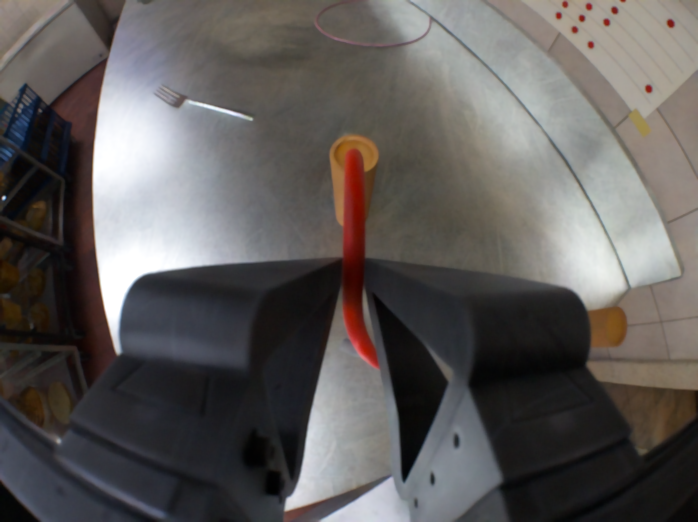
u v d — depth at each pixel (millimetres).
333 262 82
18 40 936
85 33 1325
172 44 409
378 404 256
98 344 1104
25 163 932
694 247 176
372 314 87
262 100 351
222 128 340
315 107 346
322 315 79
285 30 399
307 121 339
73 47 1349
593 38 200
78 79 1722
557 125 311
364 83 358
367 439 247
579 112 263
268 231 302
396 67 368
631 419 948
